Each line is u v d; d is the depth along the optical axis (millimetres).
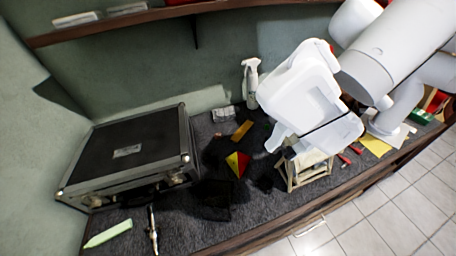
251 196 451
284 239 981
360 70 154
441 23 122
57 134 406
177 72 592
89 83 494
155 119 520
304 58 143
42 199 318
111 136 473
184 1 341
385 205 1060
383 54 143
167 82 602
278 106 154
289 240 974
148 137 459
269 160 538
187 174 439
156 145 433
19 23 336
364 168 481
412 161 1297
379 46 145
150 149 424
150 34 477
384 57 143
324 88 155
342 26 216
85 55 440
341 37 229
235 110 750
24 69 349
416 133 567
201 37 541
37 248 276
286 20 605
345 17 208
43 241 291
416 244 862
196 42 496
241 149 581
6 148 275
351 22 206
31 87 359
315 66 136
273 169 511
